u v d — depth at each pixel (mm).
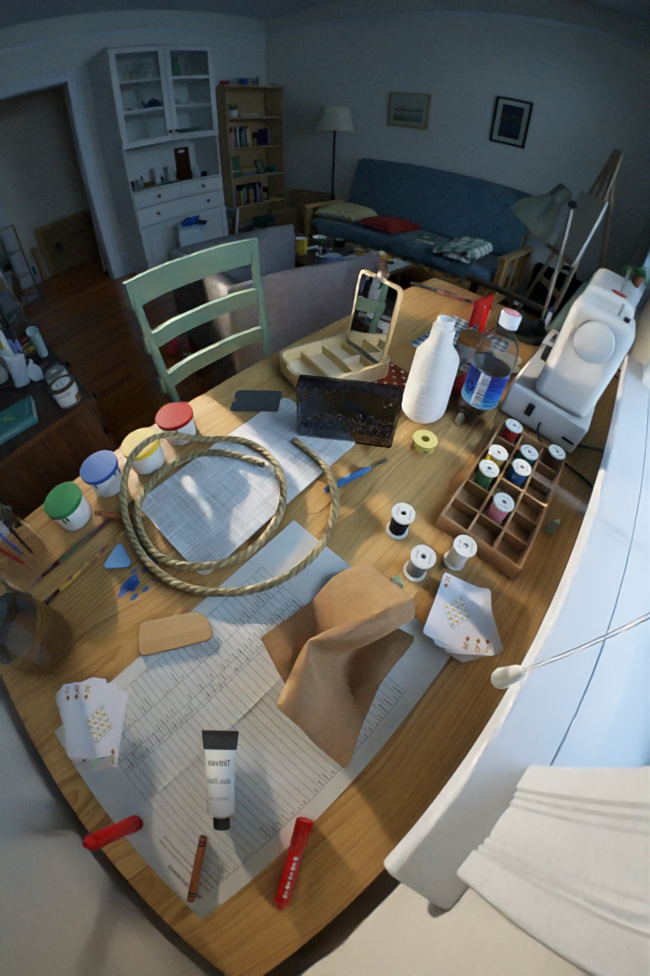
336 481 517
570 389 511
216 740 319
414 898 203
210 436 577
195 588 427
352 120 2431
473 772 229
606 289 437
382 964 140
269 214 3777
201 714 347
